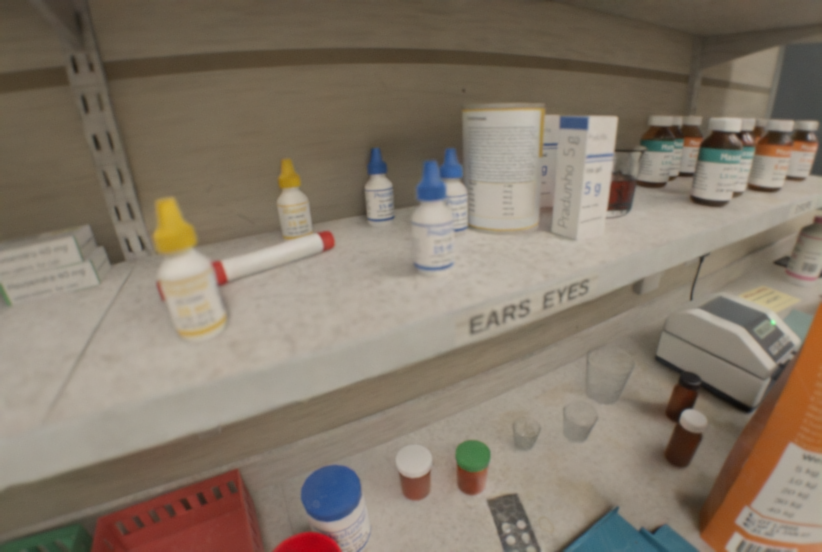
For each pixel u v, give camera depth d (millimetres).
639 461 491
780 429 290
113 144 294
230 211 361
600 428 555
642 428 545
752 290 927
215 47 303
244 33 309
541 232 327
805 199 427
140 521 416
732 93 690
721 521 354
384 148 410
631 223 343
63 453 134
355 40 354
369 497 474
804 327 741
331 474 400
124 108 288
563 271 248
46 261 242
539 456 519
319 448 504
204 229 356
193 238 176
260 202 372
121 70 277
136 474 409
